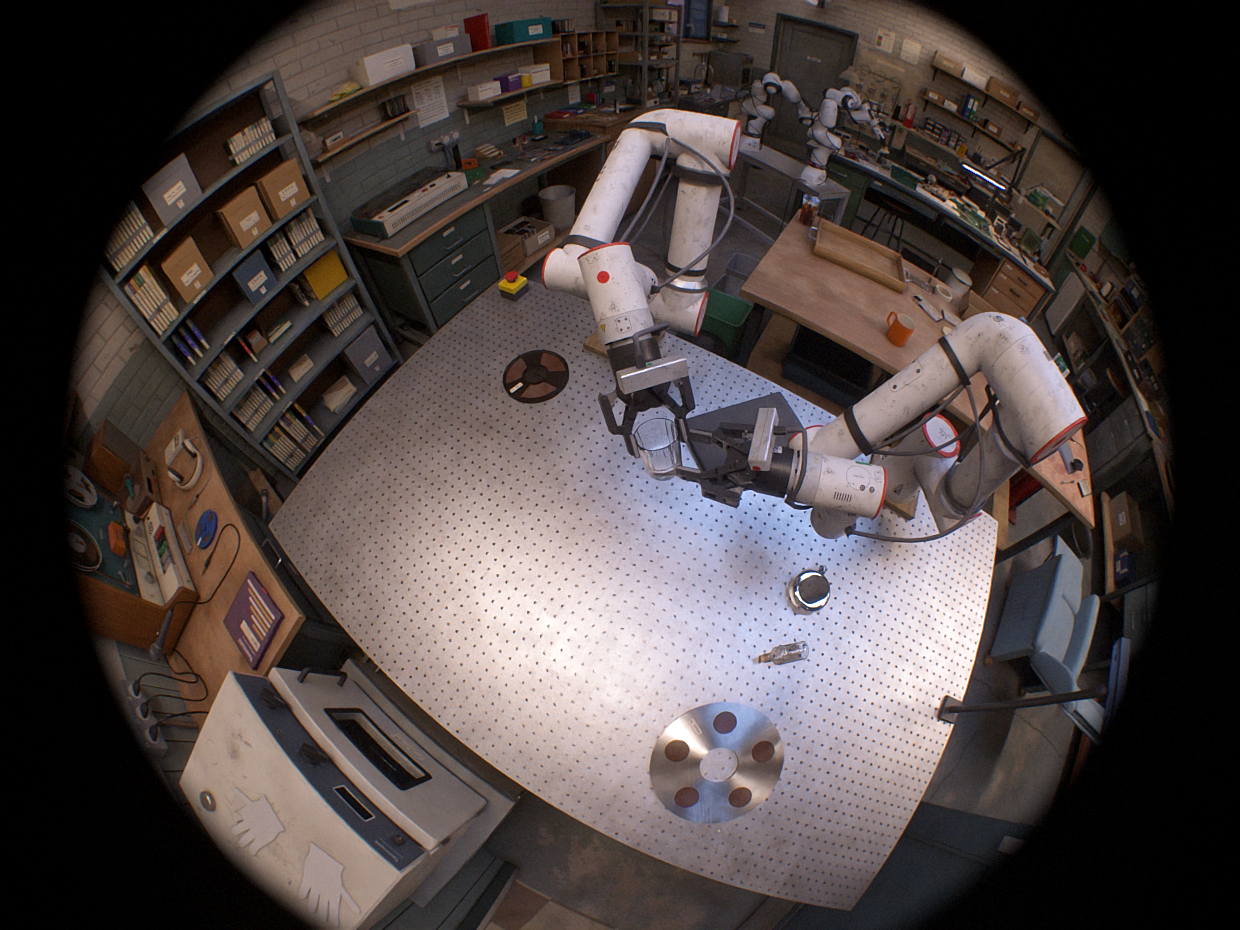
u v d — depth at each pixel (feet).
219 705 1.347
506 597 2.639
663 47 8.129
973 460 1.737
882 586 2.601
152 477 2.720
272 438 4.935
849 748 2.040
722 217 9.790
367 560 2.731
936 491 2.290
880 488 1.636
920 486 2.703
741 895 2.995
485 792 2.442
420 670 2.362
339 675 2.412
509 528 2.878
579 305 3.996
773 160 7.306
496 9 3.983
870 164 6.999
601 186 2.101
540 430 3.271
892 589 2.583
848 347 3.880
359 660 4.027
